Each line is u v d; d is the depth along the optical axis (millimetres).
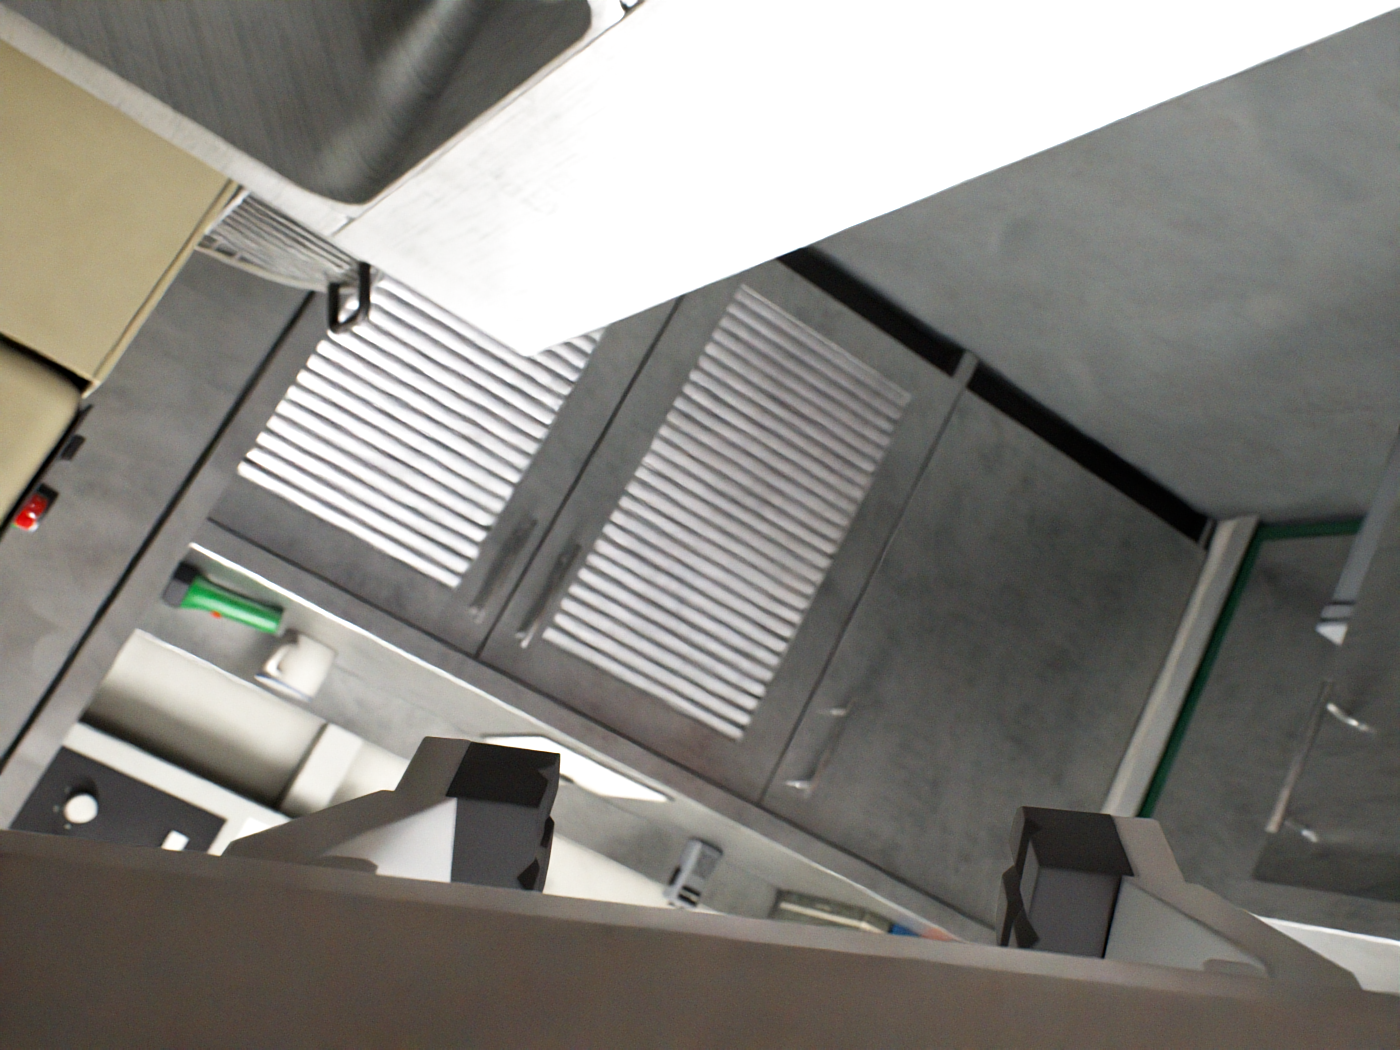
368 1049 115
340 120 905
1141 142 2055
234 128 879
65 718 1478
